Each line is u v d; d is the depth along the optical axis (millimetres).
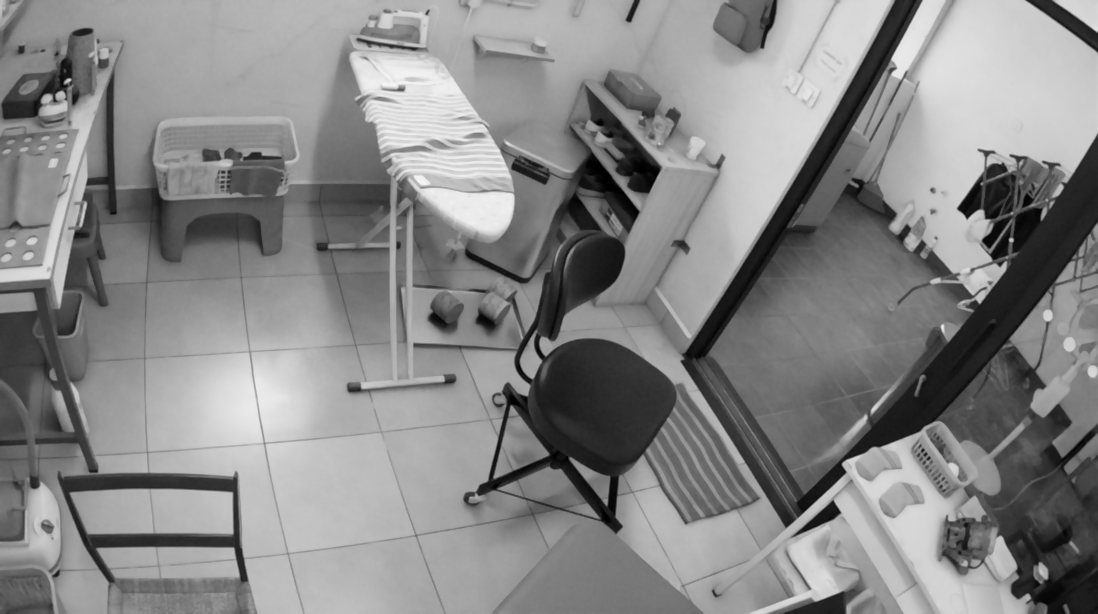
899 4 1845
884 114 5012
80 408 1629
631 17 2803
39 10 1675
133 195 2472
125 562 1501
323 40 2389
